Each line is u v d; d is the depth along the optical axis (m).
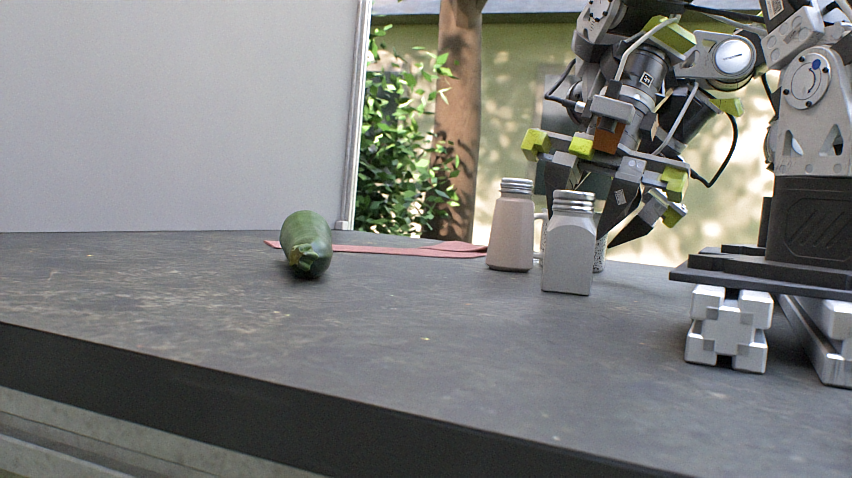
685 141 0.833
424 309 0.492
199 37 0.986
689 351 0.386
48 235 0.771
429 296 0.559
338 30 1.308
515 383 0.309
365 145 3.903
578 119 0.801
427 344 0.375
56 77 0.791
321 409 0.269
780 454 0.244
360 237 1.208
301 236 0.604
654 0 0.694
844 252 0.445
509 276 0.772
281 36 1.154
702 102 0.805
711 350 0.381
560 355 0.377
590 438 0.243
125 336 0.332
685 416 0.281
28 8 0.751
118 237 0.819
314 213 0.704
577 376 0.333
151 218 0.941
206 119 1.016
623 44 0.715
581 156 0.702
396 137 4.217
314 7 1.230
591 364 0.362
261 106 1.127
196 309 0.416
